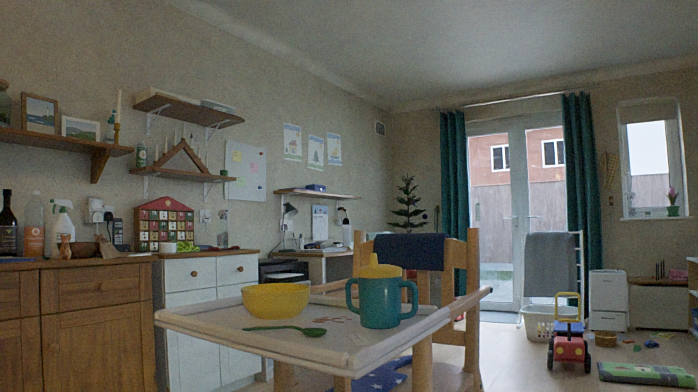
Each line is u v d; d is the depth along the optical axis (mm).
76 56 1661
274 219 2850
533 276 3262
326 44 2945
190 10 2221
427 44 2972
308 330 538
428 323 543
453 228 3938
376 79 3710
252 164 2662
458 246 915
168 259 1692
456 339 903
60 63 1599
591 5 2321
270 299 610
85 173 1702
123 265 1484
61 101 1607
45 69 1544
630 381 1885
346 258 3141
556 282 3157
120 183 1856
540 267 3240
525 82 3717
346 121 3739
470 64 3349
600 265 3273
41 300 1209
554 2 2316
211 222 2358
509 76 3605
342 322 607
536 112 3738
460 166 3941
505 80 3711
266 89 2812
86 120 1642
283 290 729
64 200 1505
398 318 571
